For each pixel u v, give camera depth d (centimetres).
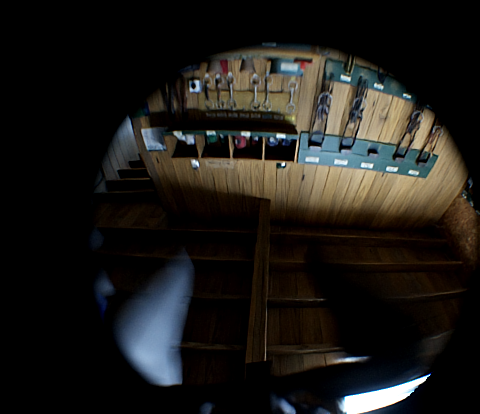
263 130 141.5
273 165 177.6
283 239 210.4
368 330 7.8
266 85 126.4
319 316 158.4
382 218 233.9
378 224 242.1
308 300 151.8
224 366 124.4
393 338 6.8
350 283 9.0
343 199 210.3
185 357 125.0
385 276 194.7
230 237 205.5
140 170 294.4
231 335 141.0
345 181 192.6
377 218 233.8
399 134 153.6
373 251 220.4
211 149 160.7
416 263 187.8
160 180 183.2
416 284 189.4
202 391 6.5
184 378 114.6
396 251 223.7
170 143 140.4
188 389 6.5
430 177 186.7
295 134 139.9
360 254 215.0
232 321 149.0
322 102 131.6
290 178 188.7
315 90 129.5
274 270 187.6
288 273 187.8
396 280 191.8
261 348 100.8
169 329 9.1
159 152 160.5
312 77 122.4
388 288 183.9
